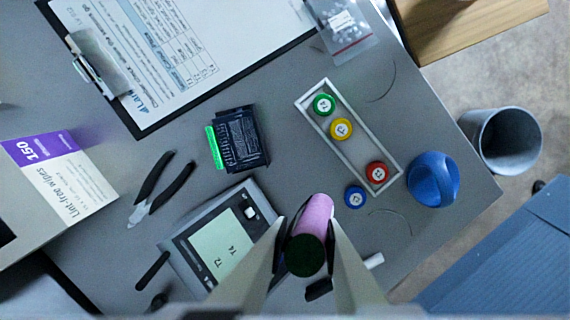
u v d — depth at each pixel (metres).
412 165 0.448
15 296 0.351
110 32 0.386
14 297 0.349
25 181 0.307
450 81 1.317
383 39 0.446
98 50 0.379
